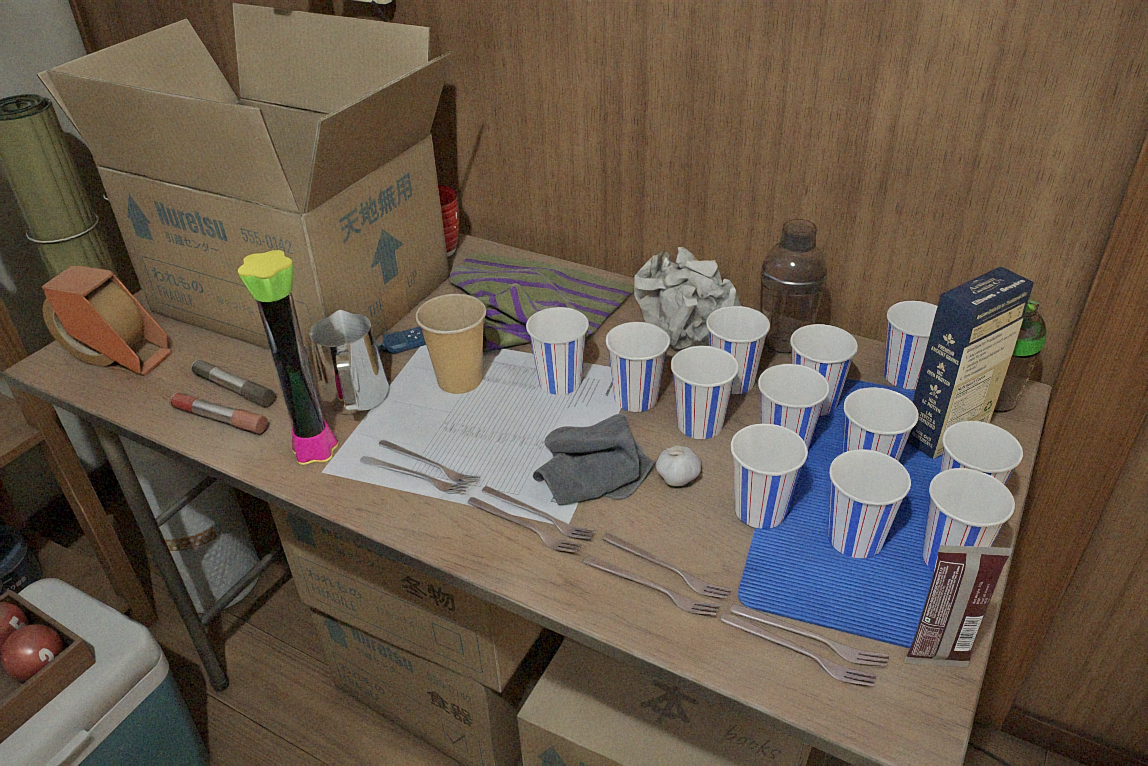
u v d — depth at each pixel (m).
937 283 1.229
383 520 1.028
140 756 1.437
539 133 1.418
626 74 1.288
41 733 1.262
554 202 1.479
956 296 0.971
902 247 1.226
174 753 1.508
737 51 1.189
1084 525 1.302
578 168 1.418
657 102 1.288
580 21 1.277
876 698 0.830
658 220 1.398
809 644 0.879
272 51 1.374
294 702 1.709
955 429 0.985
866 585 0.929
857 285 1.290
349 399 1.119
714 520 1.013
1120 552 1.315
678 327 1.219
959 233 1.176
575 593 0.938
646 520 1.016
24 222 1.830
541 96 1.379
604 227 1.457
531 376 1.234
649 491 1.053
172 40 1.366
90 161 1.920
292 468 1.102
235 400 1.213
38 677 1.270
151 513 1.458
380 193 1.235
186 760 1.541
